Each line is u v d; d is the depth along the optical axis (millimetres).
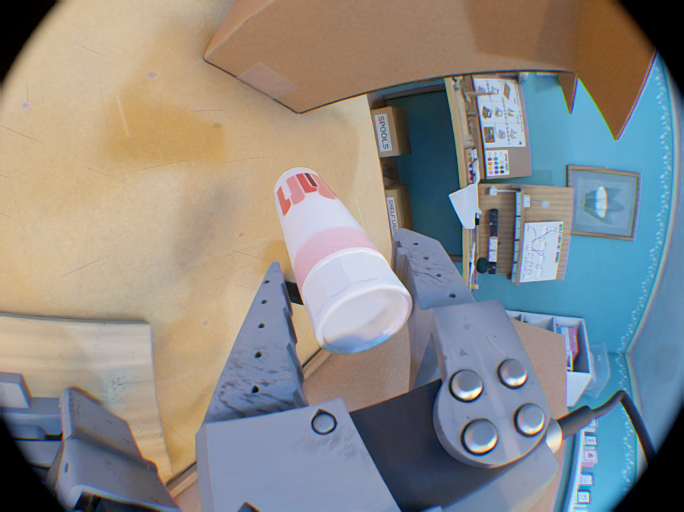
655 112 530
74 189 106
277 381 53
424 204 1881
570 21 64
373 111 1431
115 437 75
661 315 734
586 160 1040
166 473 138
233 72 186
